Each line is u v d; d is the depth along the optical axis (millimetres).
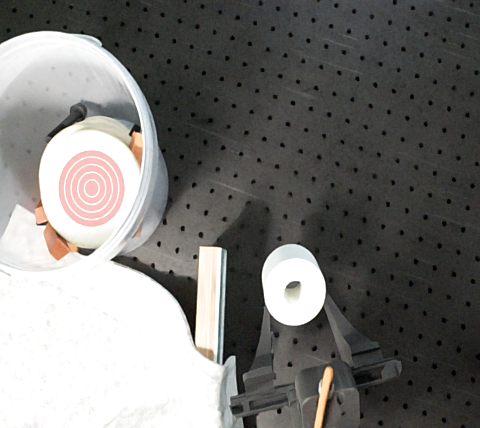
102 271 580
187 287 584
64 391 571
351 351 433
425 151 592
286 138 597
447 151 592
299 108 600
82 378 572
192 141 599
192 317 580
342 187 590
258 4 620
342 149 595
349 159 593
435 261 580
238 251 586
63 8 618
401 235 590
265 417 568
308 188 591
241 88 604
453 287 577
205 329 480
